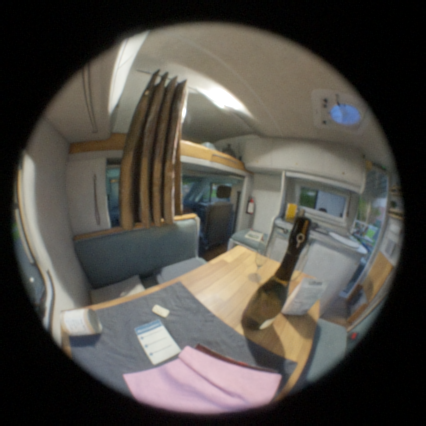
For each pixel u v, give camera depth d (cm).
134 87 44.4
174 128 53.0
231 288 38.0
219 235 168.7
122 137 48.5
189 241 94.7
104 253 49.3
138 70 22.5
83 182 39.8
